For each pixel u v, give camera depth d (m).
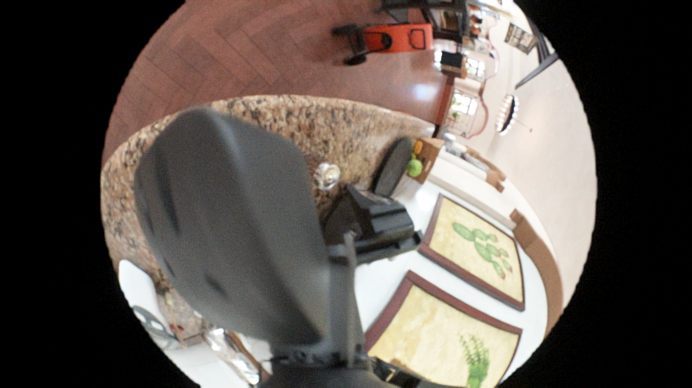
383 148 0.423
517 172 2.007
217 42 0.251
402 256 0.609
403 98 2.240
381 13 0.777
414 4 0.423
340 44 0.836
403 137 0.527
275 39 0.497
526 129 1.622
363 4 0.596
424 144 0.789
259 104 0.119
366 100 1.525
